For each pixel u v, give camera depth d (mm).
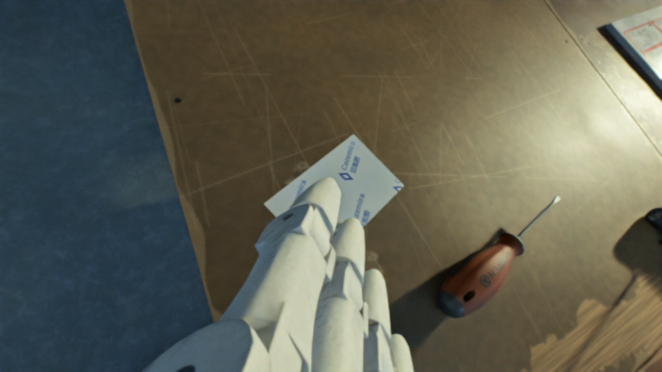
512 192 251
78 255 778
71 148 867
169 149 188
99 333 731
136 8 219
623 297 242
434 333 190
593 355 215
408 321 188
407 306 191
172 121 195
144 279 797
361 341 66
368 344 79
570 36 373
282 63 236
